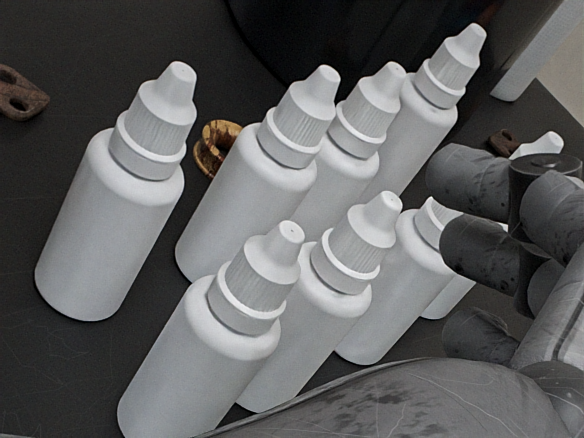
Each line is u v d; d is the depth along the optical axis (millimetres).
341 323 291
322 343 298
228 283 249
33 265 310
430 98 378
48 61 367
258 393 316
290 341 297
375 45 417
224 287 249
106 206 271
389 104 318
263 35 435
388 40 414
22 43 365
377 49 418
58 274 294
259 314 251
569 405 112
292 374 309
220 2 453
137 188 268
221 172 316
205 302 256
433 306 397
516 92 554
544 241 176
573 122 593
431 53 420
